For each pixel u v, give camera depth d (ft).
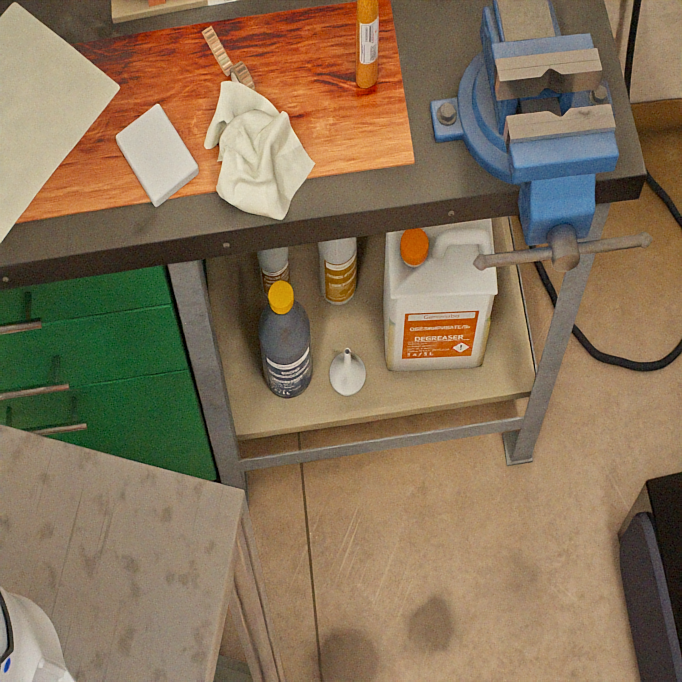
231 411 6.164
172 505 3.899
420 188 4.393
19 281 4.416
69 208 4.383
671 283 7.407
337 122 4.499
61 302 4.797
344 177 4.419
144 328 5.071
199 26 4.698
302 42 4.652
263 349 6.156
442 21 4.696
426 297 5.877
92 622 3.750
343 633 6.602
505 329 6.643
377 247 6.864
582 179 3.947
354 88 4.559
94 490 3.924
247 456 7.029
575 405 7.102
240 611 4.724
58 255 4.322
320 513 6.882
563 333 5.651
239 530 3.925
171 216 4.373
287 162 4.370
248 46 4.651
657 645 6.010
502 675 6.488
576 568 6.712
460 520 6.844
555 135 3.880
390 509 6.881
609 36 4.656
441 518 6.852
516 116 3.904
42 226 4.373
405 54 4.635
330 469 6.986
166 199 4.376
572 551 6.752
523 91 4.023
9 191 4.417
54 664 3.539
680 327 7.286
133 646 3.718
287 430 6.471
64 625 3.747
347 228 4.441
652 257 7.483
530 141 3.892
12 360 5.138
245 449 7.046
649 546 6.007
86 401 5.565
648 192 7.672
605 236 7.549
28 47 4.688
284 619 6.645
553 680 6.467
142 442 6.031
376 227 4.463
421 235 5.885
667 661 5.856
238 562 4.145
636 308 7.344
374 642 6.582
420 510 6.874
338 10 4.711
